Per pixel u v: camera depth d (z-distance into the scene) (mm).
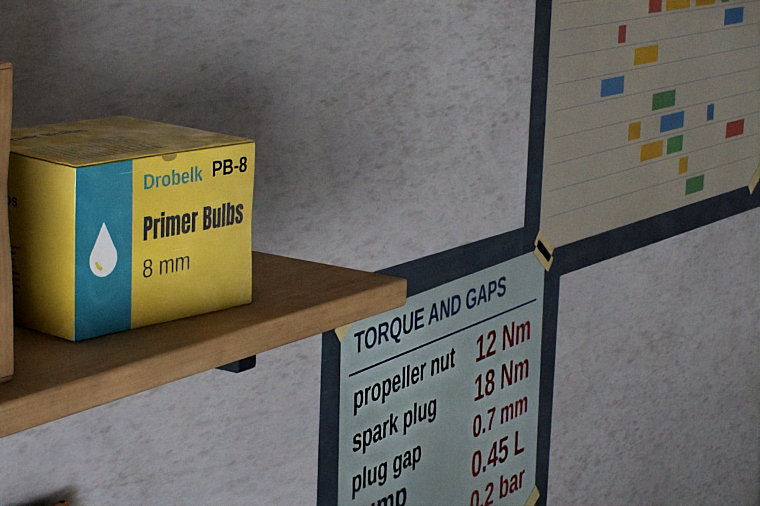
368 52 2031
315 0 1945
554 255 2408
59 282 1433
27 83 1644
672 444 2764
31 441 1713
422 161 2143
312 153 1979
